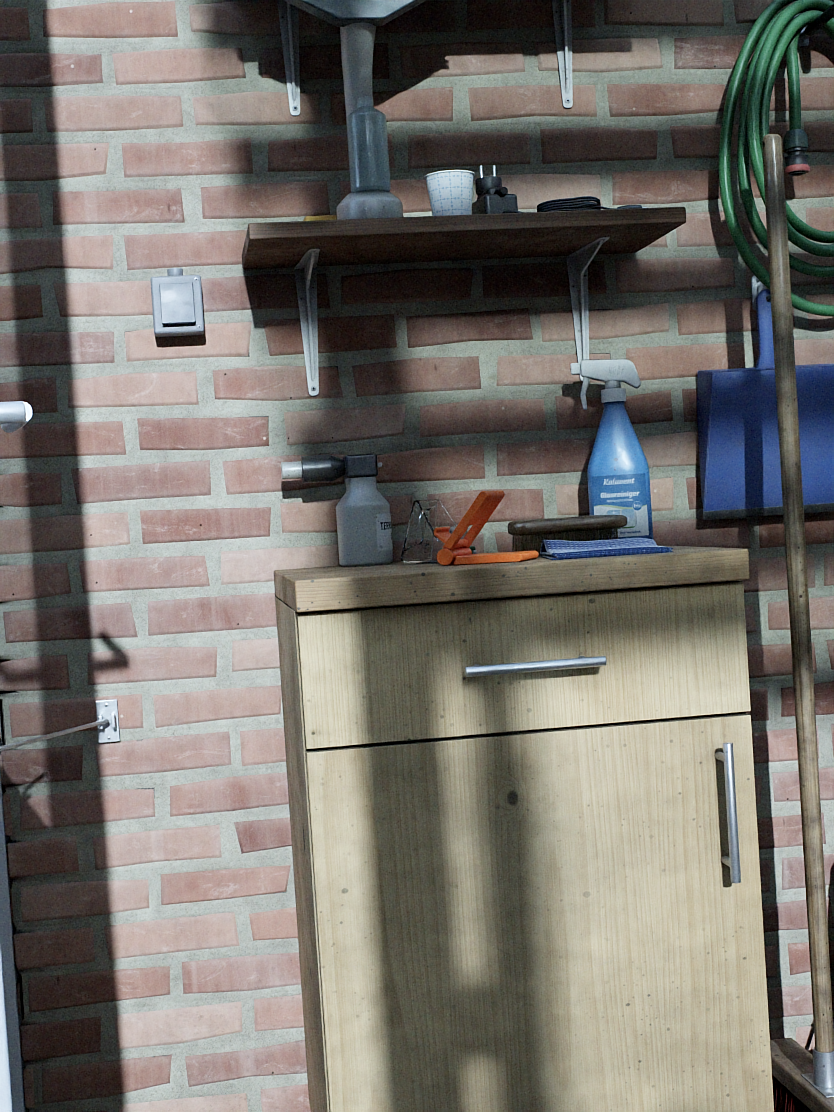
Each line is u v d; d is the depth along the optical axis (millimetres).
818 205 2393
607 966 1925
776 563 2392
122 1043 2264
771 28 2280
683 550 1998
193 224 2261
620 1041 1930
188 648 2269
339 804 1875
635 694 1924
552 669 1866
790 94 2310
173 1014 2273
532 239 2166
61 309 2232
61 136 2230
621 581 1898
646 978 1933
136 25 2241
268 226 2032
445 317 2311
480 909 1902
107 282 2243
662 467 2365
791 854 2405
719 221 2369
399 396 2306
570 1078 1921
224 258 2263
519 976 1910
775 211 2146
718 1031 1947
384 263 2290
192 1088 2282
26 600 2236
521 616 1902
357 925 1881
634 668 1923
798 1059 2298
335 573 1981
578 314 2336
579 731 1915
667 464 2363
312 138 2281
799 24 2291
